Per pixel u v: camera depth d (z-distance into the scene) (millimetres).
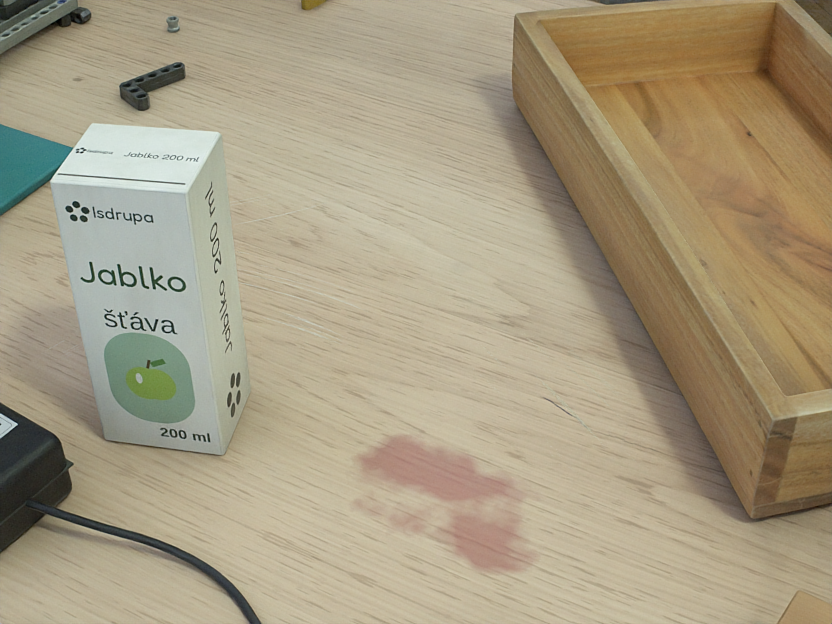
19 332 548
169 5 792
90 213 428
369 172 640
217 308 462
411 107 689
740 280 552
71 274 446
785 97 677
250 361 532
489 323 549
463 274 576
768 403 432
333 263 583
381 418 506
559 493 474
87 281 447
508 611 433
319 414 508
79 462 488
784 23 670
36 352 538
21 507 450
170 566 449
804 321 531
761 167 622
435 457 487
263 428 502
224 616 432
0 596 437
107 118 685
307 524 464
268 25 767
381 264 582
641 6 665
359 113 684
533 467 484
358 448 493
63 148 651
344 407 511
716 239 576
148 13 784
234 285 479
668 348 515
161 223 425
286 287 570
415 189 628
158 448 494
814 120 655
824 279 553
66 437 498
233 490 477
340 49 741
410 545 456
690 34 677
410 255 587
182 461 488
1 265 585
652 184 610
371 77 715
